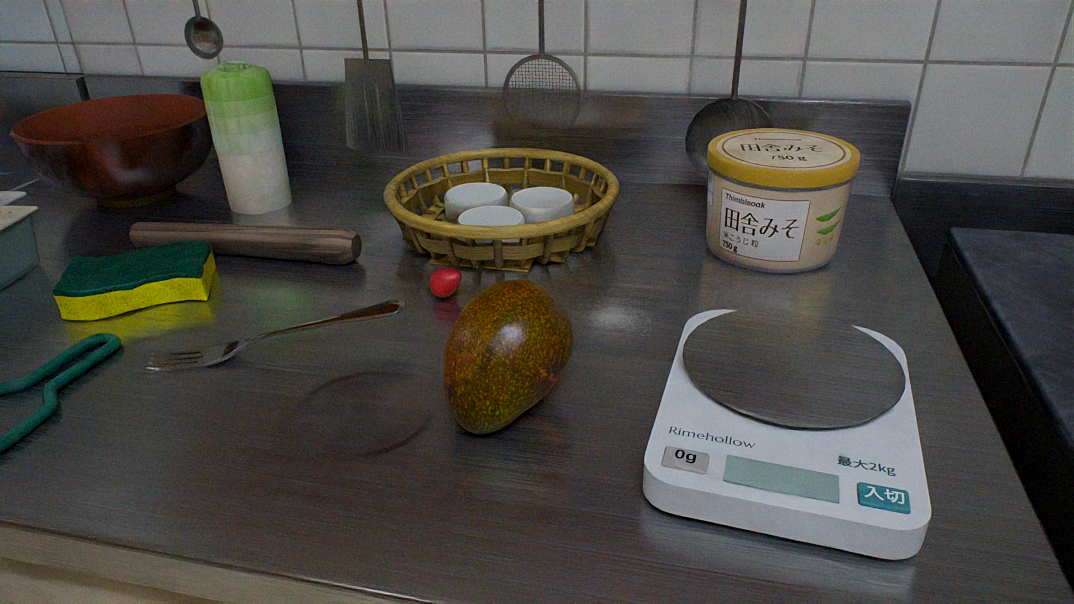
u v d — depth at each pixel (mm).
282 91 880
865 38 722
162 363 529
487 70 822
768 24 736
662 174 821
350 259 660
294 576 369
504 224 666
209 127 813
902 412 428
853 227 711
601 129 813
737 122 738
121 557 392
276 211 781
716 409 434
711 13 744
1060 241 678
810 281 618
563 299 602
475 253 633
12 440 455
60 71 947
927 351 524
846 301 588
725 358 467
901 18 708
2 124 989
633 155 818
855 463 392
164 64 911
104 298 584
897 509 361
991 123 732
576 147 829
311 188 838
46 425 475
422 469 431
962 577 356
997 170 750
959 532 380
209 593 389
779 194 595
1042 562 362
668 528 387
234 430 466
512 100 821
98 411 486
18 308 610
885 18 711
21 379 507
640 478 420
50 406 480
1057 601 343
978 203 759
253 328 574
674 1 746
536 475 424
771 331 493
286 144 912
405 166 888
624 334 553
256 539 387
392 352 539
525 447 445
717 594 351
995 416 560
